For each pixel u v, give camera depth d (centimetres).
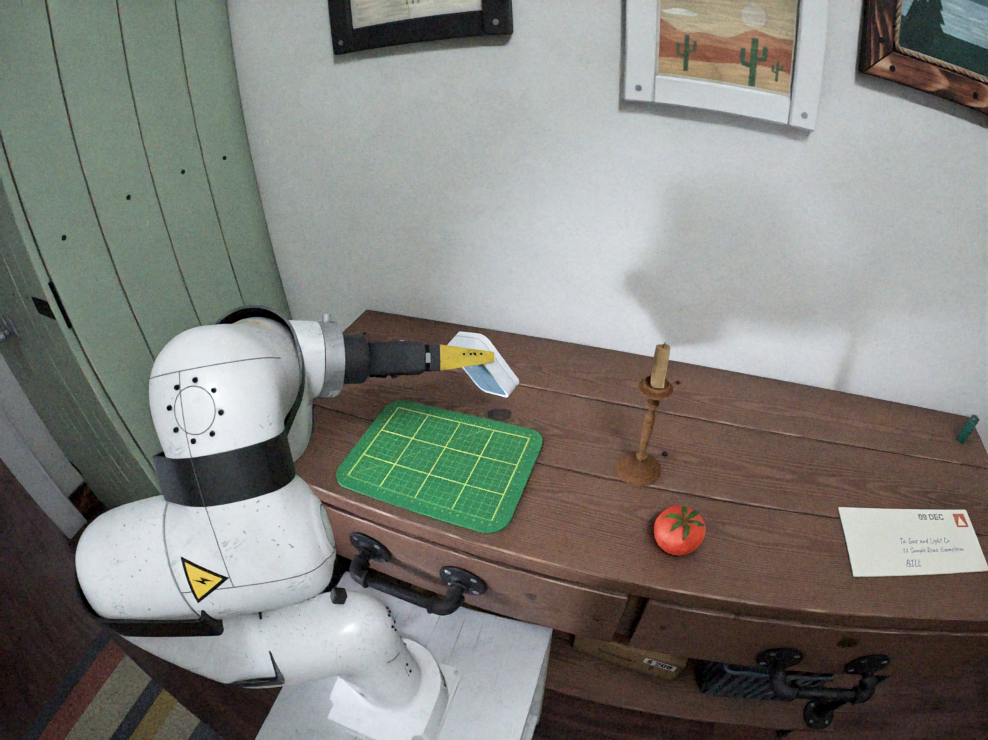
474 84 62.7
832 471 55.2
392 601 64.7
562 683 87.5
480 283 82.6
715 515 52.4
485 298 84.0
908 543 43.4
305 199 84.9
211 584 20.1
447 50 60.7
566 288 77.3
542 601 54.7
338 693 46.5
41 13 34.5
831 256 57.7
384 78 66.1
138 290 65.4
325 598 37.7
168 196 67.1
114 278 60.4
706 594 44.2
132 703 88.0
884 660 40.5
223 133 74.6
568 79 58.1
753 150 54.5
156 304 69.6
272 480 21.6
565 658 92.3
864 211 52.1
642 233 67.4
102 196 54.8
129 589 18.7
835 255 57.4
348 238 86.8
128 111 54.6
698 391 70.8
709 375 73.7
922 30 34.6
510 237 75.5
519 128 64.6
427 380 76.2
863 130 46.4
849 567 43.2
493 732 48.5
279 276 98.8
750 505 53.3
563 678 88.4
